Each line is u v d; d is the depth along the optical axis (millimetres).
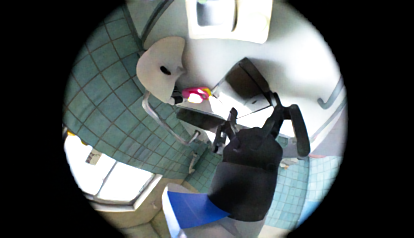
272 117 72
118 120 237
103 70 124
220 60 144
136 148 335
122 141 263
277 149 52
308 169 377
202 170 920
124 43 142
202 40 123
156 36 150
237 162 79
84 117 93
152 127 408
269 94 91
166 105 454
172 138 561
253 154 70
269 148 59
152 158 437
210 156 1040
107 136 194
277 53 71
